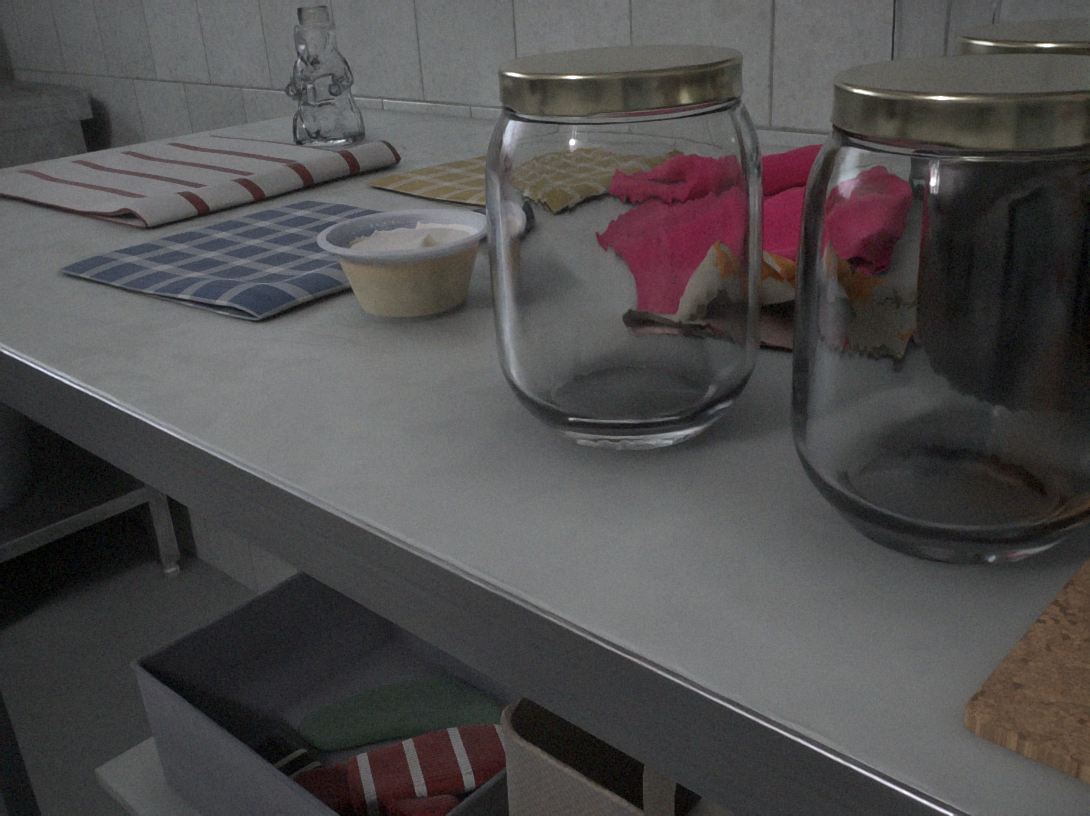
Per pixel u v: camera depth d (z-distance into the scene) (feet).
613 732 0.989
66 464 6.815
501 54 3.678
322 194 2.793
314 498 1.244
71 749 5.322
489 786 3.135
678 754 0.936
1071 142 0.846
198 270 2.133
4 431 6.152
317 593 4.353
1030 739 0.800
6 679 5.877
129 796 3.969
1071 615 0.936
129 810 3.961
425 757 3.871
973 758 0.804
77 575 6.836
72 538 7.281
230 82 4.863
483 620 1.074
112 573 6.834
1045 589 0.997
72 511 6.223
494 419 1.422
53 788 5.076
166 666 3.892
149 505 6.510
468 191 2.624
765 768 0.867
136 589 6.643
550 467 1.284
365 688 4.446
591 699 0.996
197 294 1.953
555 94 1.132
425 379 1.566
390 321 1.817
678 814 3.360
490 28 3.672
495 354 1.644
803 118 2.987
